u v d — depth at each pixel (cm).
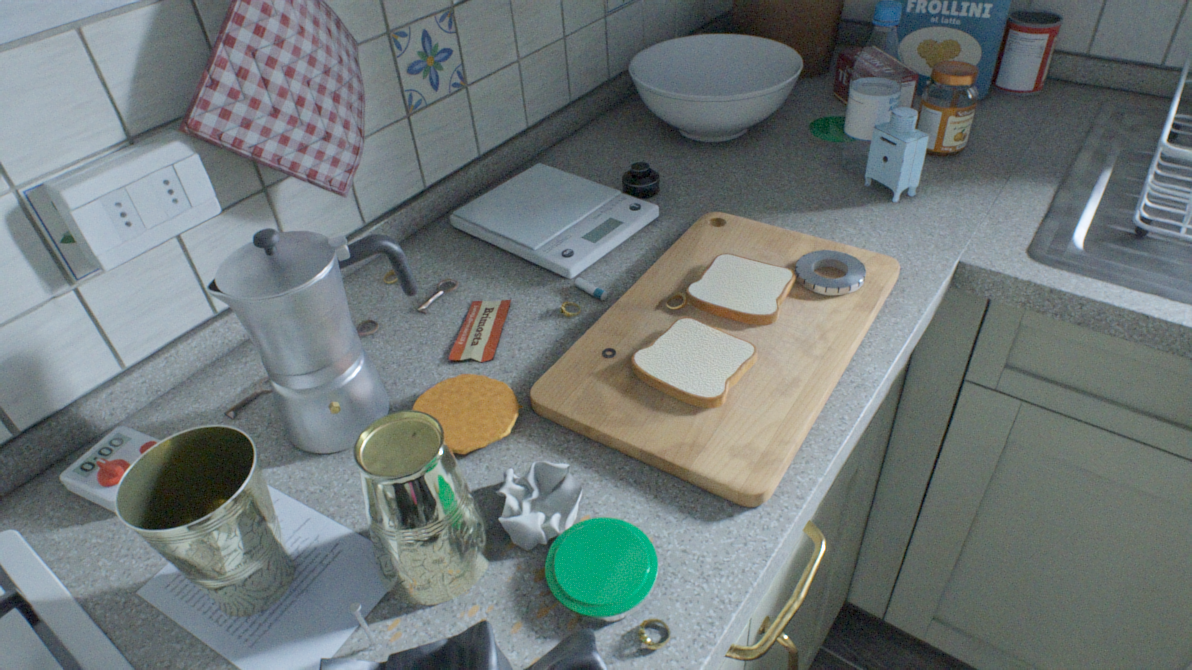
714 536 58.5
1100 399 86.2
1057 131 106.3
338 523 62.1
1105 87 116.6
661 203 98.4
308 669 52.3
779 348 72.2
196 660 53.5
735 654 62.3
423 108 92.5
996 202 92.8
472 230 94.1
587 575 55.0
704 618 53.3
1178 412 82.0
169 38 65.9
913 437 106.0
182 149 66.6
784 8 117.4
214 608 56.5
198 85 64.6
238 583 52.8
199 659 53.5
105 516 64.4
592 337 75.5
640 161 107.9
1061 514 98.8
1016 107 113.1
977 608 118.2
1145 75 112.3
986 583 114.0
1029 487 99.6
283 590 56.9
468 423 68.1
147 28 64.2
